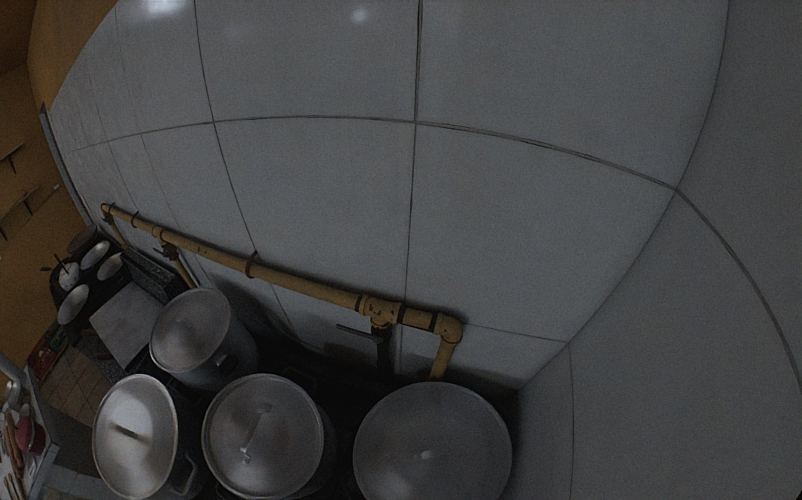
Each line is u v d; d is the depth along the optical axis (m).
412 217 0.342
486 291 0.387
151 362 0.658
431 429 0.437
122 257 0.824
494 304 0.400
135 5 0.193
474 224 0.320
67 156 0.735
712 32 0.076
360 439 0.427
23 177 0.698
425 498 0.332
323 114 0.283
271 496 0.281
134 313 0.751
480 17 0.175
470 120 0.243
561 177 0.247
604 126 0.196
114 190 0.643
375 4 0.189
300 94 0.272
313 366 0.705
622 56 0.147
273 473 0.311
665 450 0.113
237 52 0.248
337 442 0.464
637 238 0.250
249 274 0.498
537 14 0.156
